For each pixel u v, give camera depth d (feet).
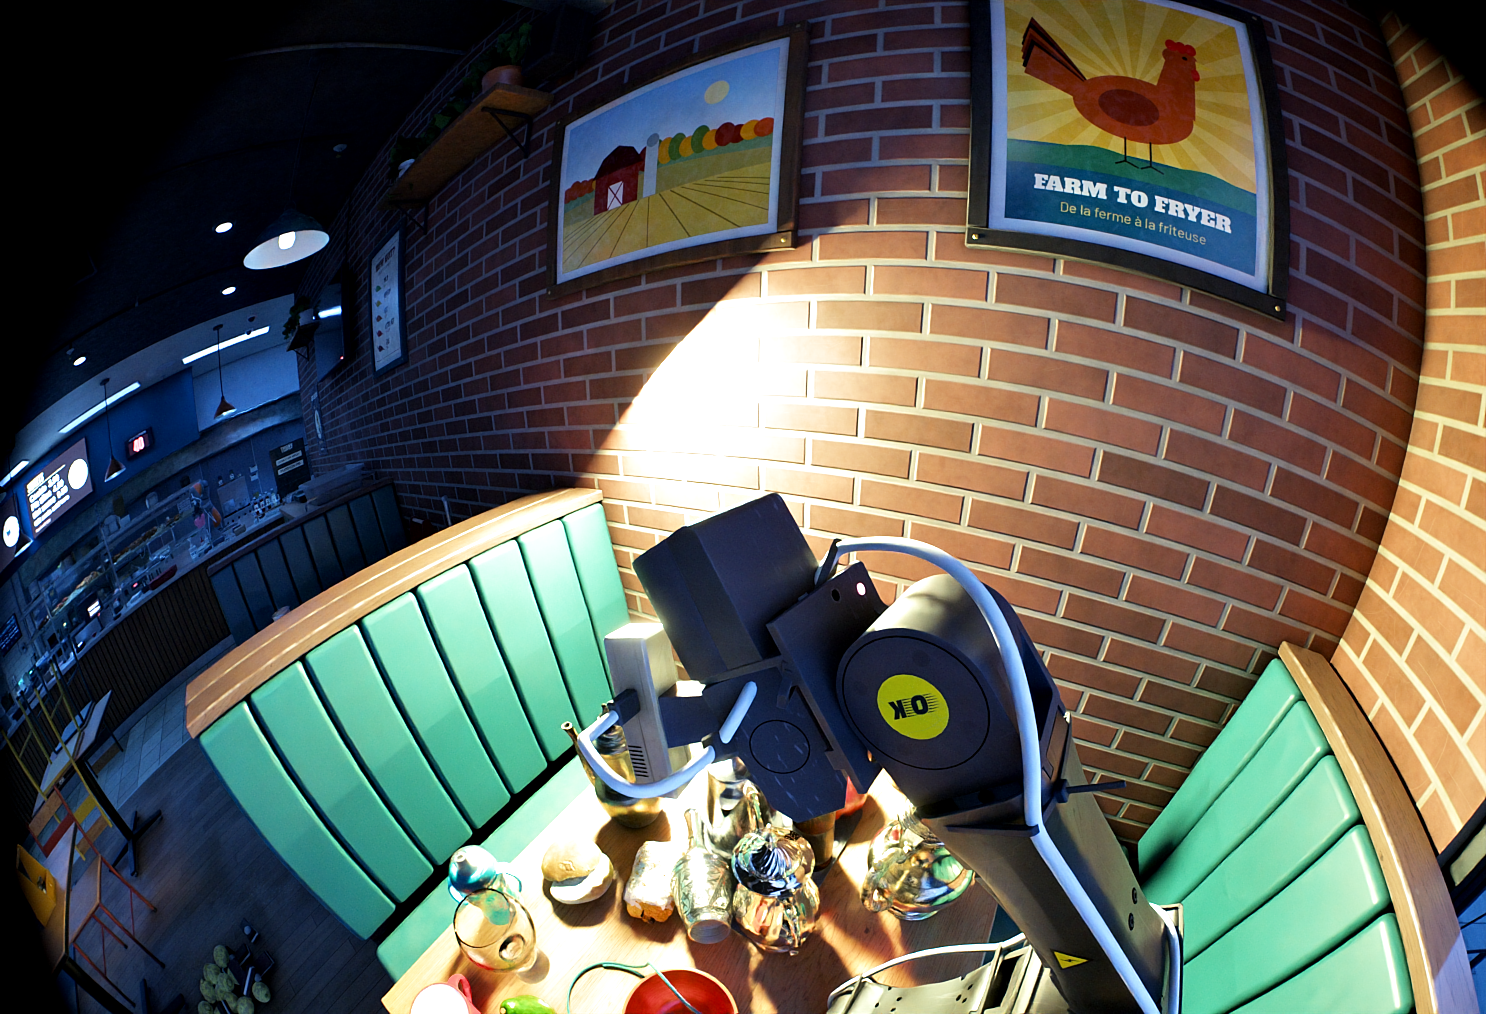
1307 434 1.637
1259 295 1.382
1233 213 1.223
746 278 2.520
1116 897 0.546
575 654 3.883
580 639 3.907
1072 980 0.595
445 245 3.137
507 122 2.021
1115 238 1.621
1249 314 1.508
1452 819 0.768
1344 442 1.523
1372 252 0.849
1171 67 0.821
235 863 2.818
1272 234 1.155
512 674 3.300
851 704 0.577
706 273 2.582
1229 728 2.508
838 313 2.456
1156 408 2.021
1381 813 1.029
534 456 4.046
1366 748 1.347
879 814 2.604
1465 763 0.772
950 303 2.198
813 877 2.234
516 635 3.277
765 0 1.225
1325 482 1.689
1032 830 0.464
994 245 1.877
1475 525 0.792
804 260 2.343
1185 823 2.643
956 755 0.532
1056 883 0.521
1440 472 1.014
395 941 2.129
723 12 1.325
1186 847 2.500
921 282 2.192
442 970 1.475
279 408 11.860
